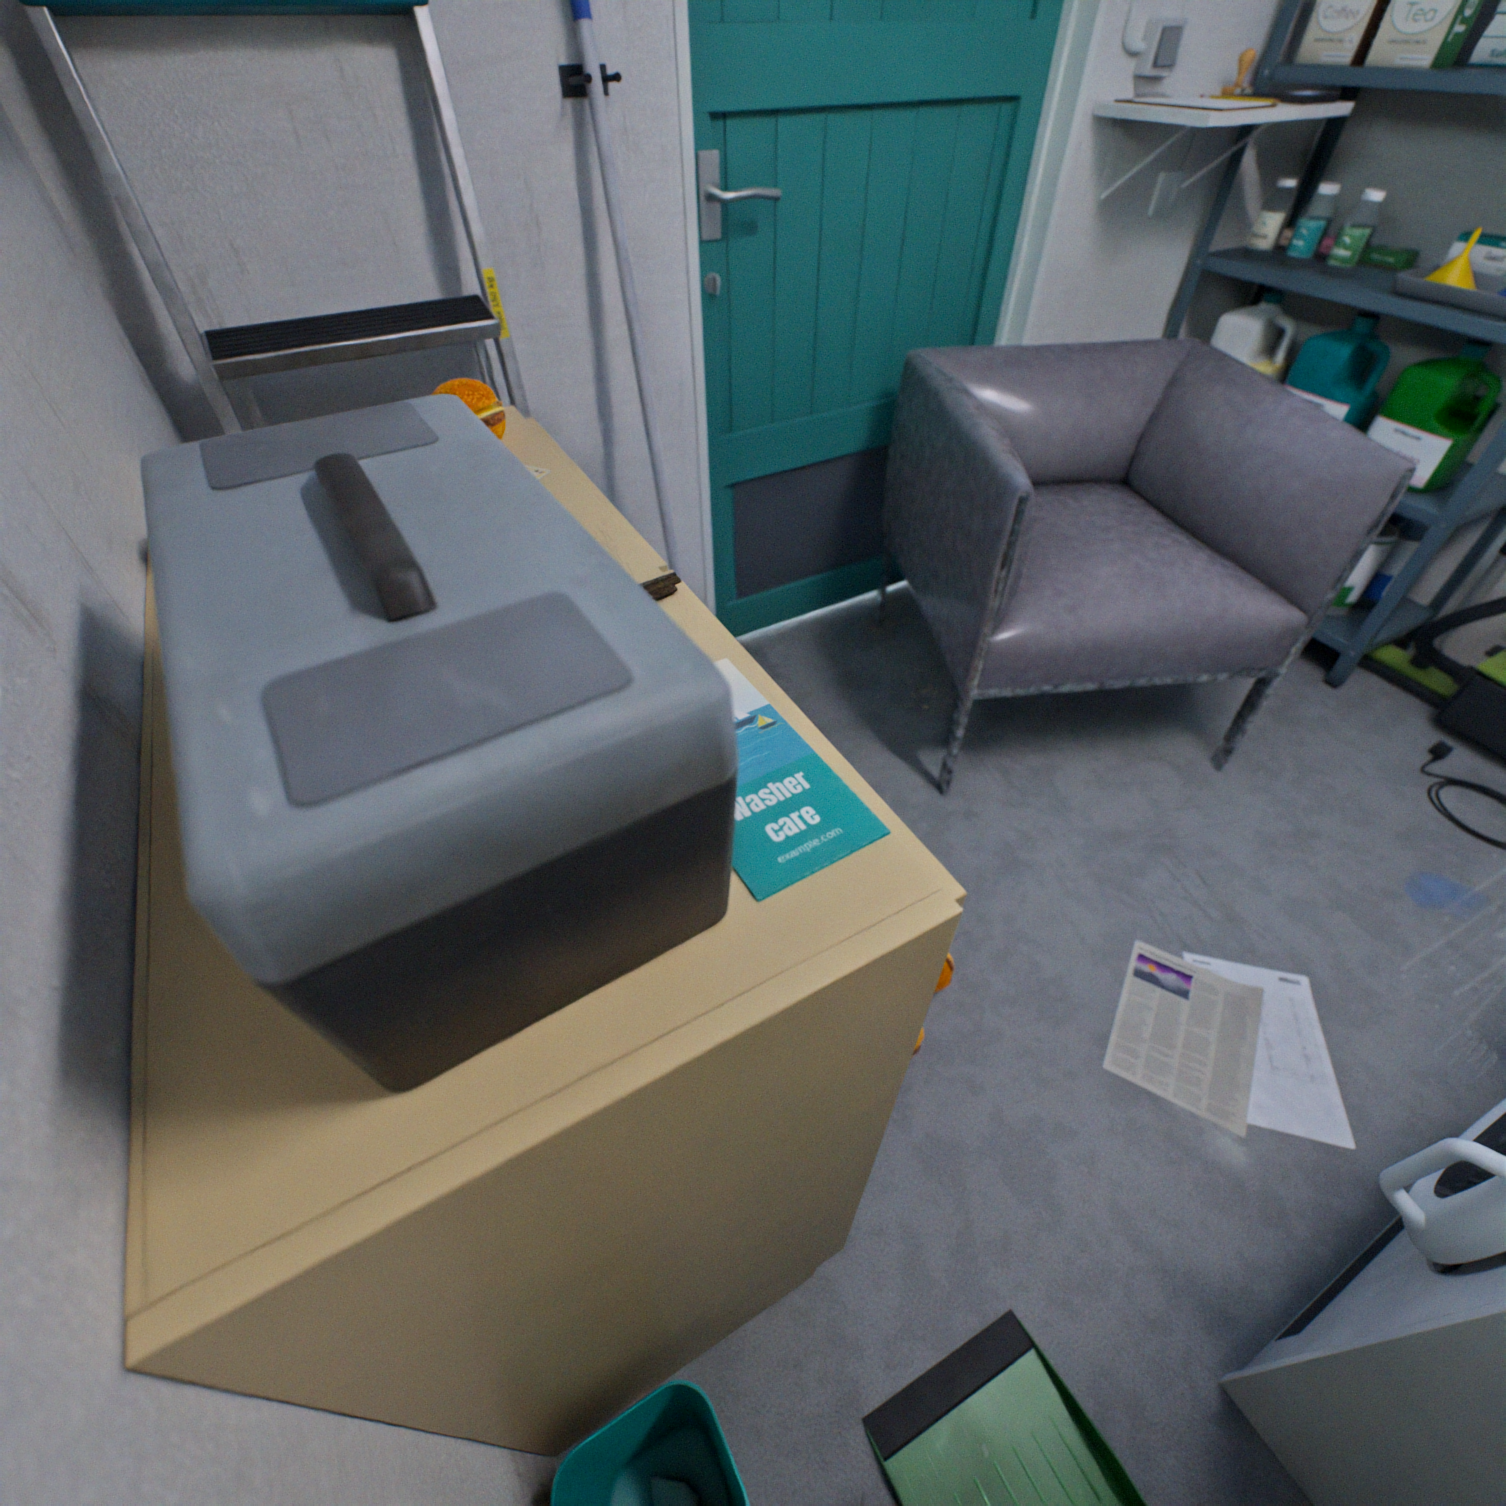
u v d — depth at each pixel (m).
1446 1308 0.676
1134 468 1.687
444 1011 0.331
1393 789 1.681
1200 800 1.659
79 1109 0.323
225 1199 0.327
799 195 1.430
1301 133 1.829
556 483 0.825
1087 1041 1.271
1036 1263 1.046
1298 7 1.606
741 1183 0.558
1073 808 1.643
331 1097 0.358
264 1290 0.304
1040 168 1.595
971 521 1.333
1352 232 1.633
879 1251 1.057
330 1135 0.346
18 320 0.629
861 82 1.346
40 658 0.443
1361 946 1.399
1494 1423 0.633
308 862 0.245
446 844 0.270
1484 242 1.577
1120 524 1.528
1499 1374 0.614
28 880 0.350
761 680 0.603
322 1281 0.323
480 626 0.323
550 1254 0.446
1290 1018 1.299
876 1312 1.007
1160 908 1.459
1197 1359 0.971
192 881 0.237
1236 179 1.817
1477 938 1.411
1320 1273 1.037
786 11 1.240
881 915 0.430
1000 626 1.391
